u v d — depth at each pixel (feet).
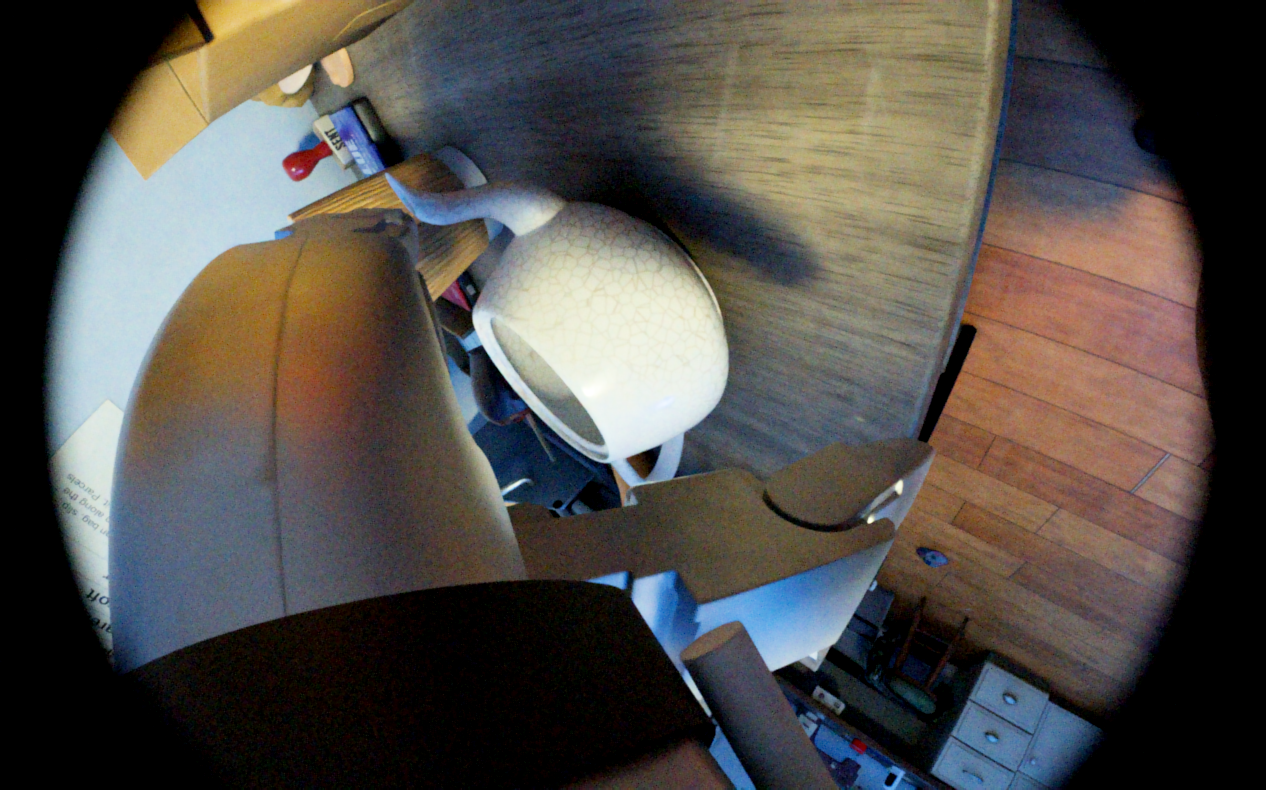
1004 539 4.491
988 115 0.286
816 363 0.629
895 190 0.383
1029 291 2.711
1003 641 5.838
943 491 4.759
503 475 2.059
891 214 0.403
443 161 0.859
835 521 0.205
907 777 6.058
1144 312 2.152
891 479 0.241
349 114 0.985
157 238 1.178
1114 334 2.396
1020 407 3.351
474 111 0.749
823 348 0.599
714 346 0.595
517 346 0.831
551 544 0.178
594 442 0.783
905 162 0.358
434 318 0.197
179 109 0.634
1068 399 2.957
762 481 0.249
